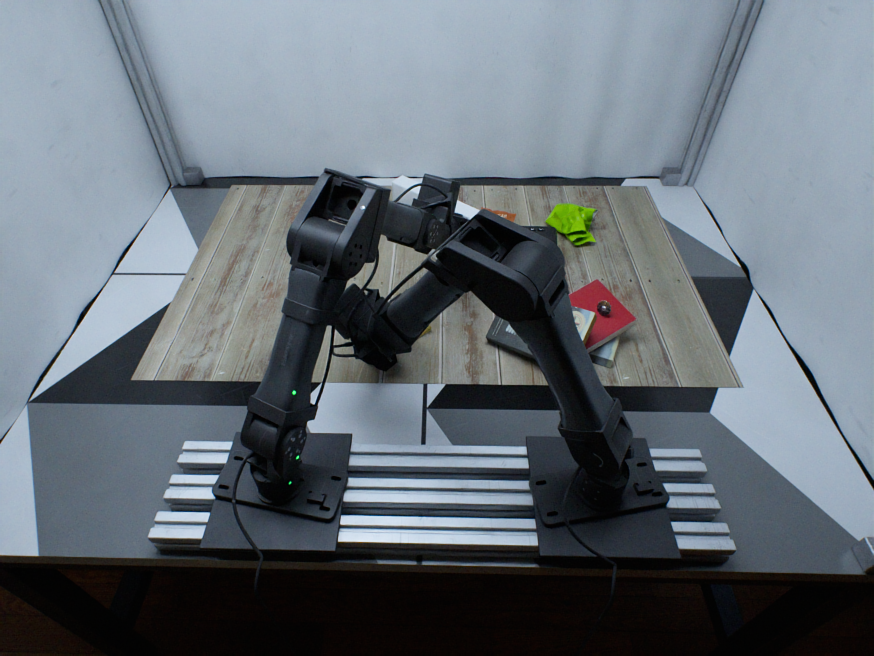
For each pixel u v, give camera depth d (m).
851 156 0.899
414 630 1.375
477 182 1.485
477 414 0.950
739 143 1.241
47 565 0.840
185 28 1.256
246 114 1.398
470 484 0.813
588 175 1.490
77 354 1.063
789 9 1.062
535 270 0.584
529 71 1.298
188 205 1.426
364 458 0.846
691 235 1.303
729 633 1.159
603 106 1.354
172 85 1.345
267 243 1.303
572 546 0.740
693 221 1.343
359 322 0.814
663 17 1.210
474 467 0.833
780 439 0.905
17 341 0.969
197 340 1.083
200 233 1.338
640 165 1.470
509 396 0.976
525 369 1.018
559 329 0.611
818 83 0.980
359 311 0.838
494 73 1.308
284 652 1.345
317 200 0.706
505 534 0.766
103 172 1.208
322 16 1.226
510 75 1.310
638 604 1.410
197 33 1.264
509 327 1.036
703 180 1.402
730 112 1.272
